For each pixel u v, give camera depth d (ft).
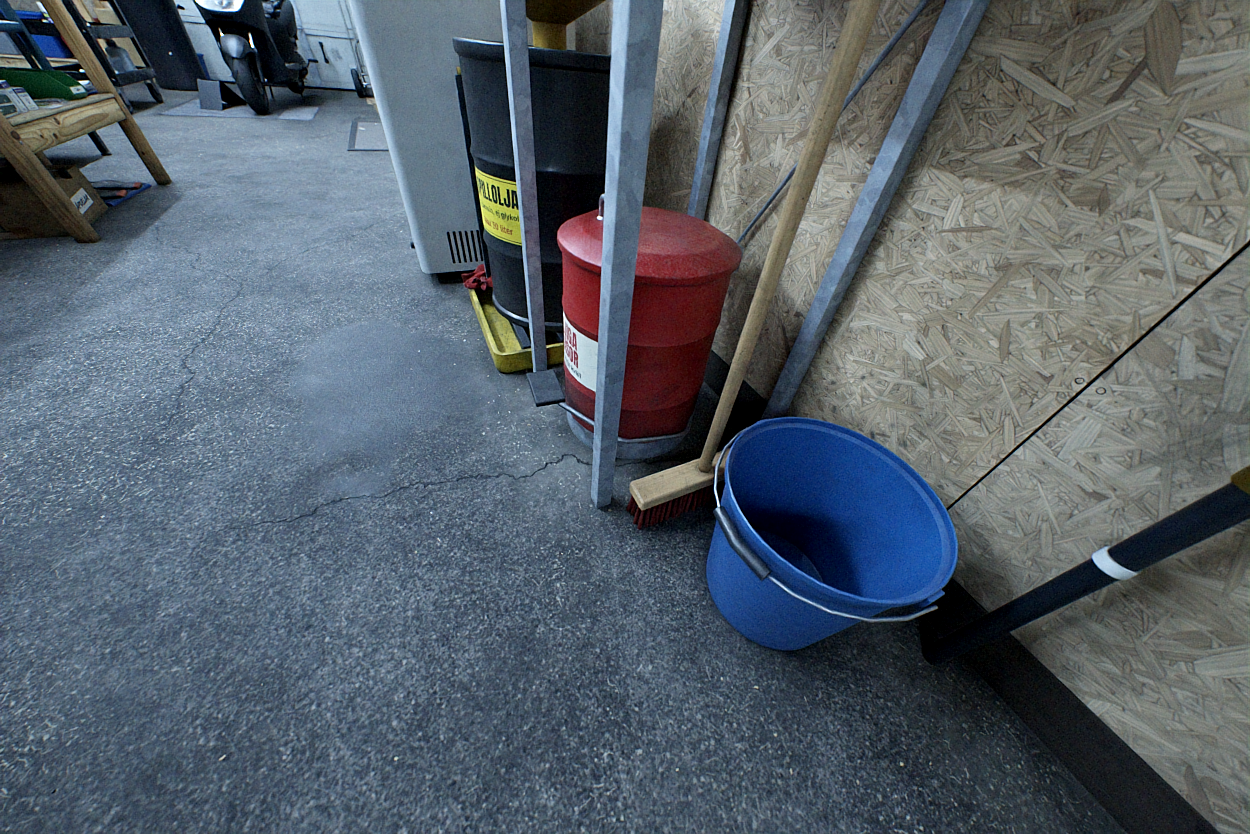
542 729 1.608
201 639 1.733
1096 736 1.548
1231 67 0.993
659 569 2.155
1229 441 1.120
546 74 2.299
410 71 3.192
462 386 3.134
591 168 2.694
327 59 15.006
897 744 1.674
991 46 1.372
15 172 4.198
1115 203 1.206
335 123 10.651
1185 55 1.046
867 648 1.947
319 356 3.255
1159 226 1.144
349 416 2.790
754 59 2.249
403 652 1.764
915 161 1.654
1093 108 1.203
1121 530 1.354
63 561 1.920
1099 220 1.242
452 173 3.747
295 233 5.048
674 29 2.787
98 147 6.688
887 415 2.018
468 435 2.755
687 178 3.033
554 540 2.227
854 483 1.928
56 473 2.264
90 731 1.487
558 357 3.408
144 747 1.468
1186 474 1.202
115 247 4.345
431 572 2.035
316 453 2.528
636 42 1.001
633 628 1.921
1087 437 1.378
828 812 1.500
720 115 2.507
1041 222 1.359
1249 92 0.980
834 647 1.937
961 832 1.491
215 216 5.229
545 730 1.606
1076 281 1.317
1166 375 1.193
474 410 2.945
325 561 2.029
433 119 3.440
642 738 1.614
